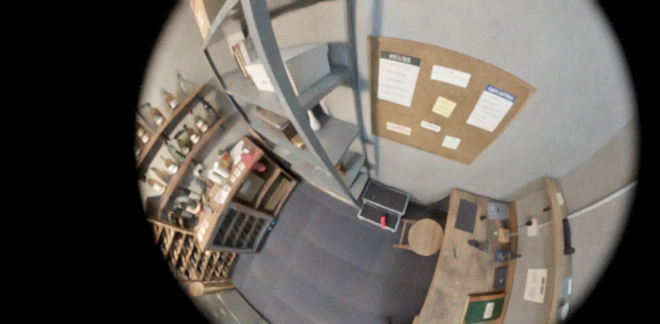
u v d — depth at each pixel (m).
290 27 0.407
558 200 0.346
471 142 0.562
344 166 0.998
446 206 1.342
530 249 0.435
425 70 0.411
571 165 0.342
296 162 0.979
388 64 0.440
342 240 1.310
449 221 0.773
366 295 0.917
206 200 0.539
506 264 0.523
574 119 0.231
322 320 0.617
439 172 0.868
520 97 0.322
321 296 0.831
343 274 1.053
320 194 1.641
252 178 1.013
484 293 0.422
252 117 1.158
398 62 0.422
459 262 0.594
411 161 0.887
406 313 0.778
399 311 0.798
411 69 0.426
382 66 0.453
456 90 0.420
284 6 0.288
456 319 0.335
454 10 0.244
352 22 0.354
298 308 0.650
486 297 0.381
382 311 0.794
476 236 0.693
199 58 0.338
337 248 1.241
